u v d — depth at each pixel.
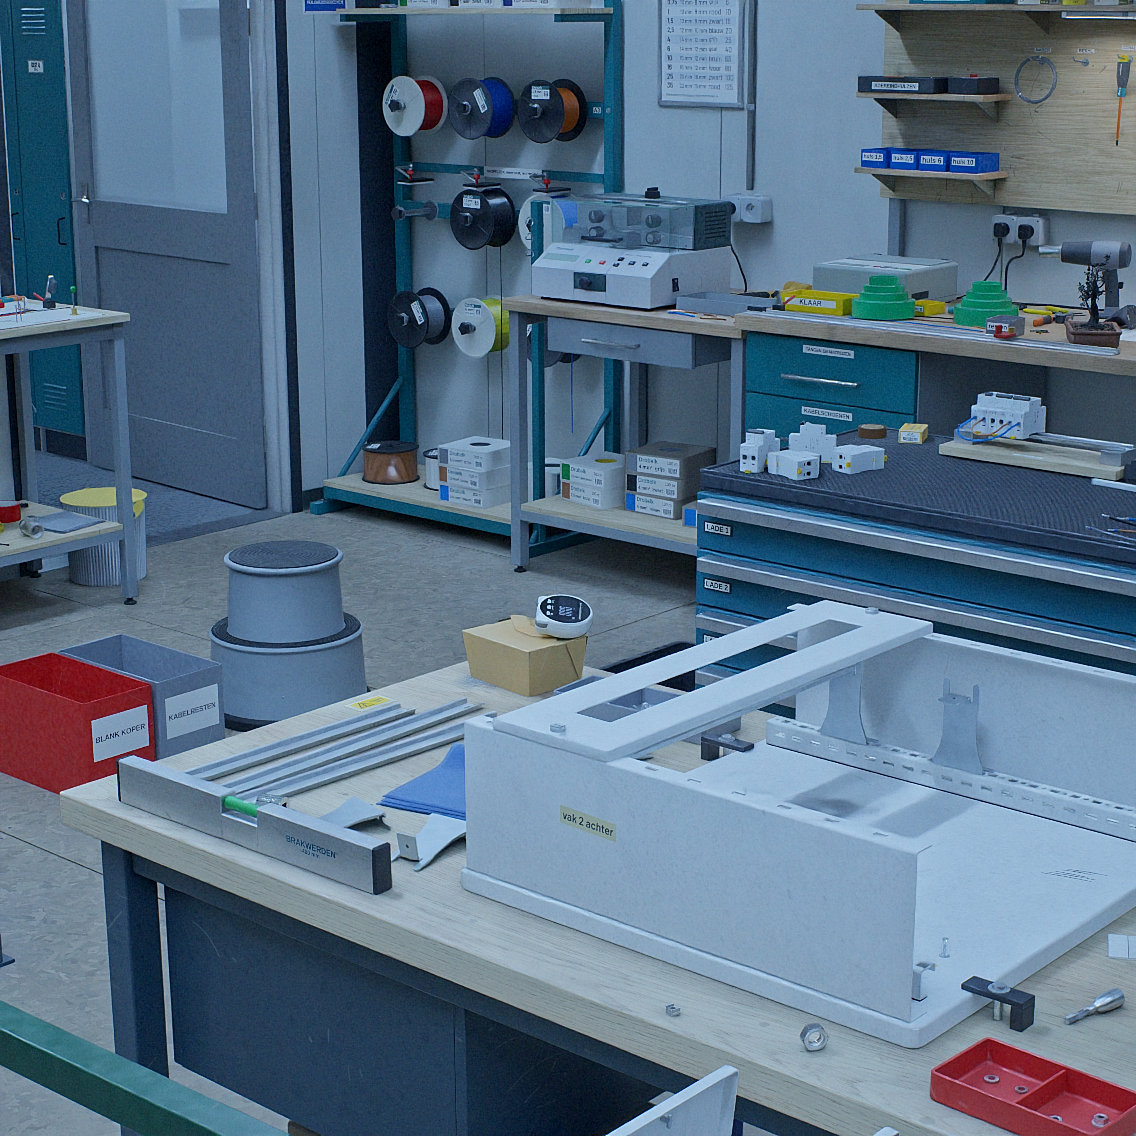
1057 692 2.322
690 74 6.673
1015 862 2.173
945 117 6.059
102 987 3.901
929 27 6.036
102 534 6.259
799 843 1.873
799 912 1.888
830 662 2.268
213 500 7.703
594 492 6.591
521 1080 2.259
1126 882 2.122
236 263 7.368
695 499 6.492
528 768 2.077
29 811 4.752
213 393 7.626
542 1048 2.277
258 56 7.137
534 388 6.801
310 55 7.224
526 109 6.829
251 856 2.253
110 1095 1.908
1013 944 1.984
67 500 6.584
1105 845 2.215
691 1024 1.880
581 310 6.310
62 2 7.902
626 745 2.024
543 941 2.048
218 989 2.445
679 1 6.646
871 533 3.615
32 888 4.338
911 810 2.314
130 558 6.344
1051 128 5.849
